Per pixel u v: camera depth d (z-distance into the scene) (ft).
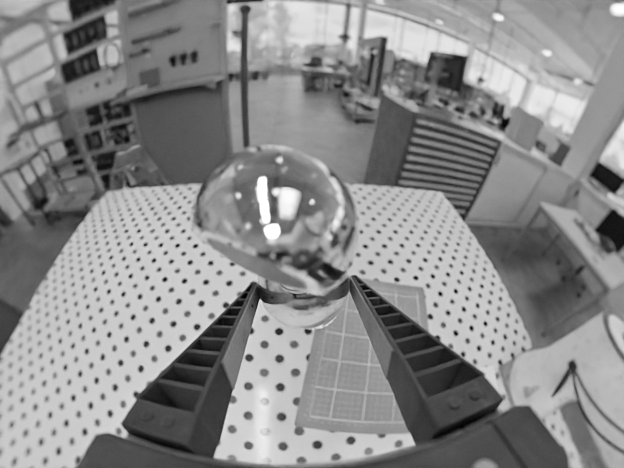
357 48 36.446
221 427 0.195
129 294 1.216
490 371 0.771
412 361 0.234
